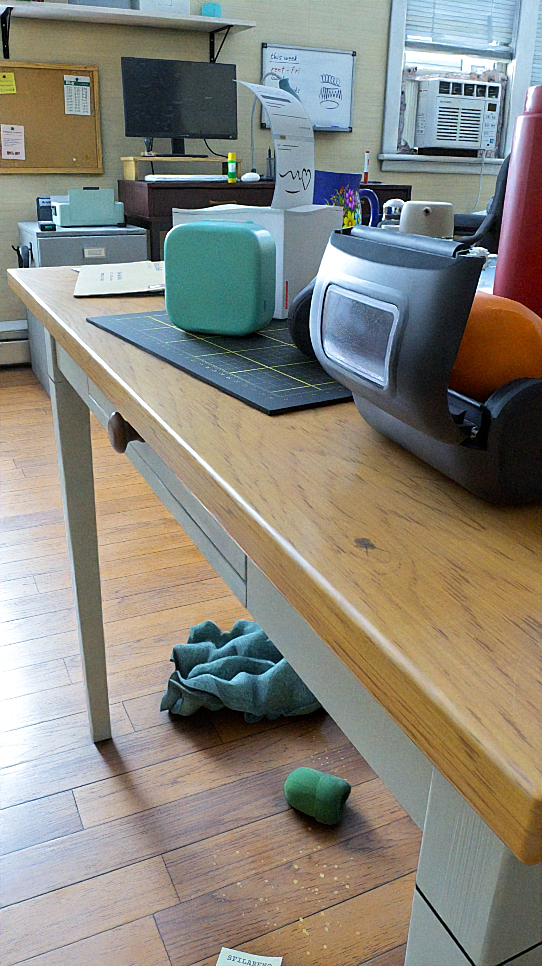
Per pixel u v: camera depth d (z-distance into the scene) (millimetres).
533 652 222
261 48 3297
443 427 285
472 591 254
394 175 3806
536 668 215
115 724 1250
